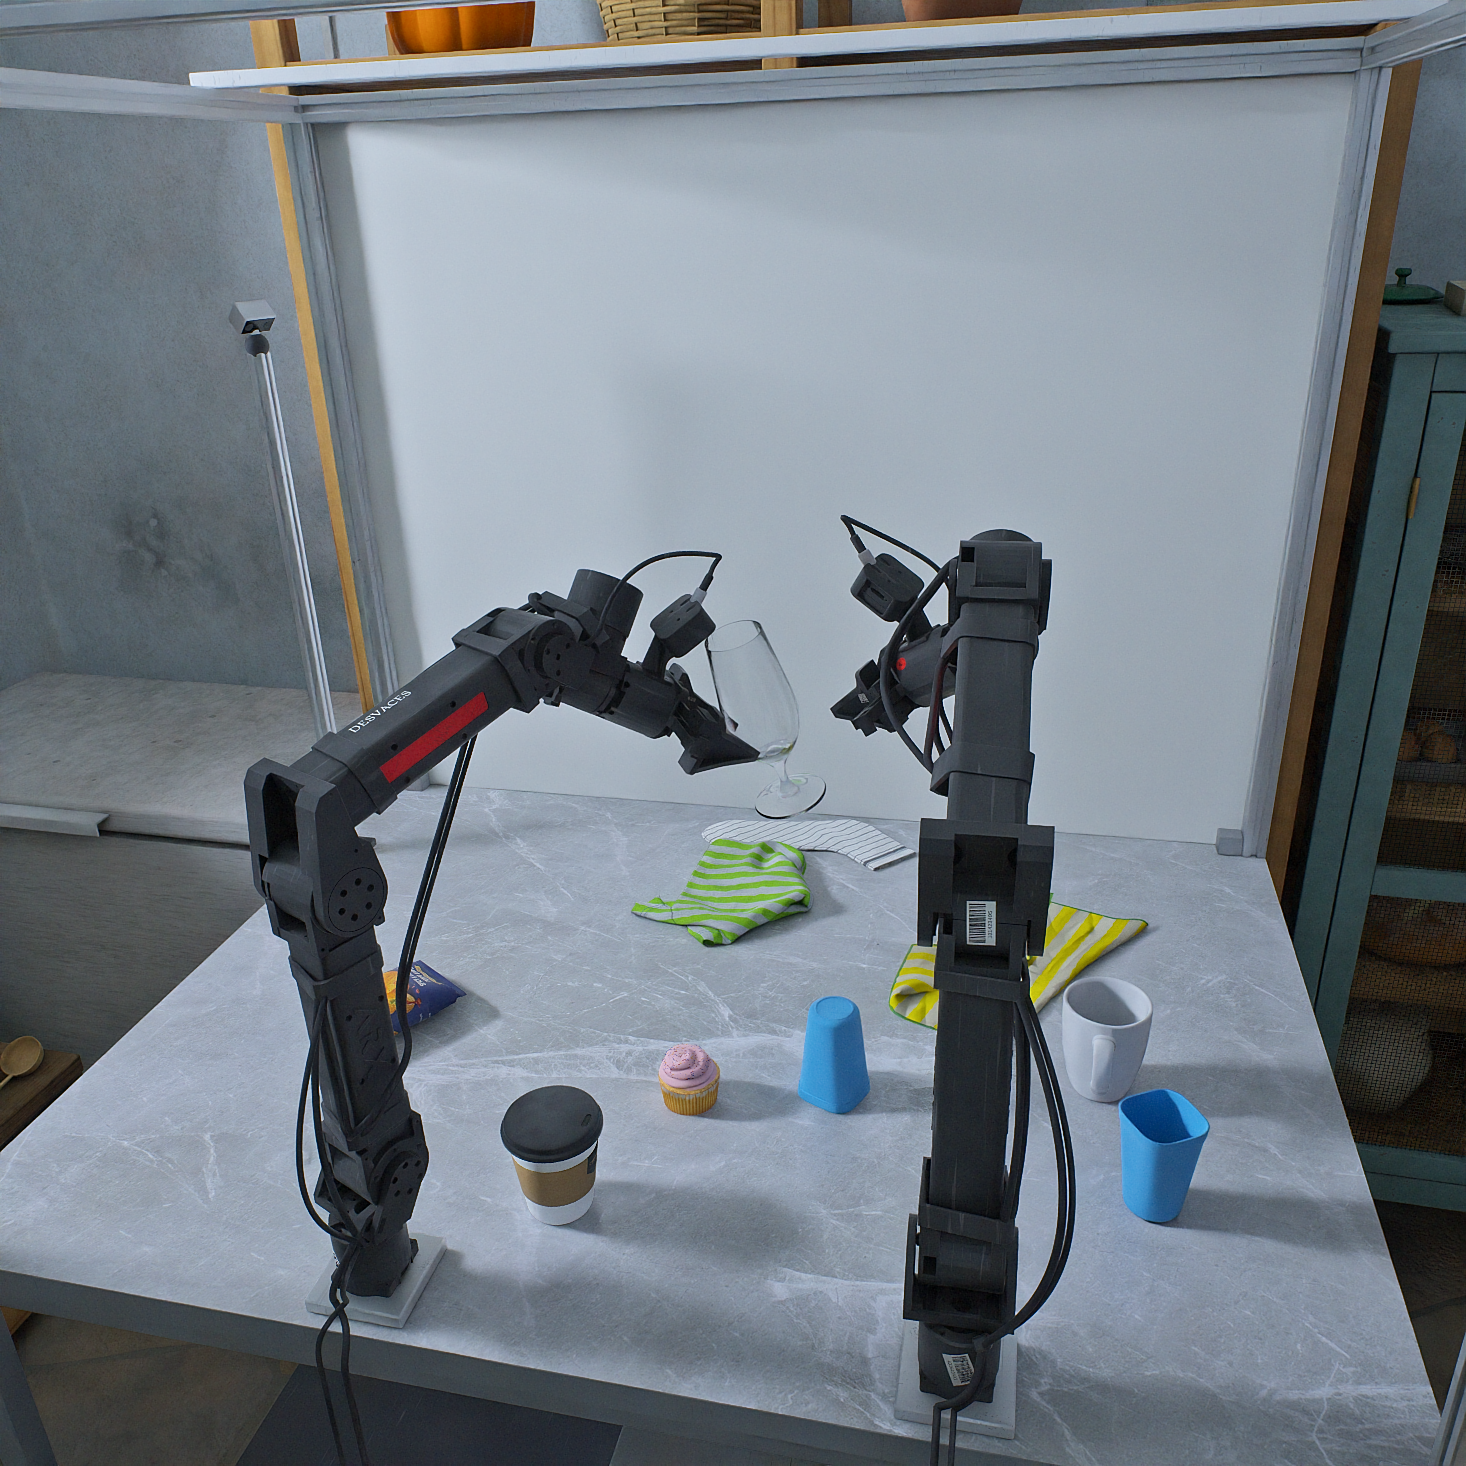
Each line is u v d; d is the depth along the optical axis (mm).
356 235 1633
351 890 896
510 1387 999
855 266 1509
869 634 1693
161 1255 1100
